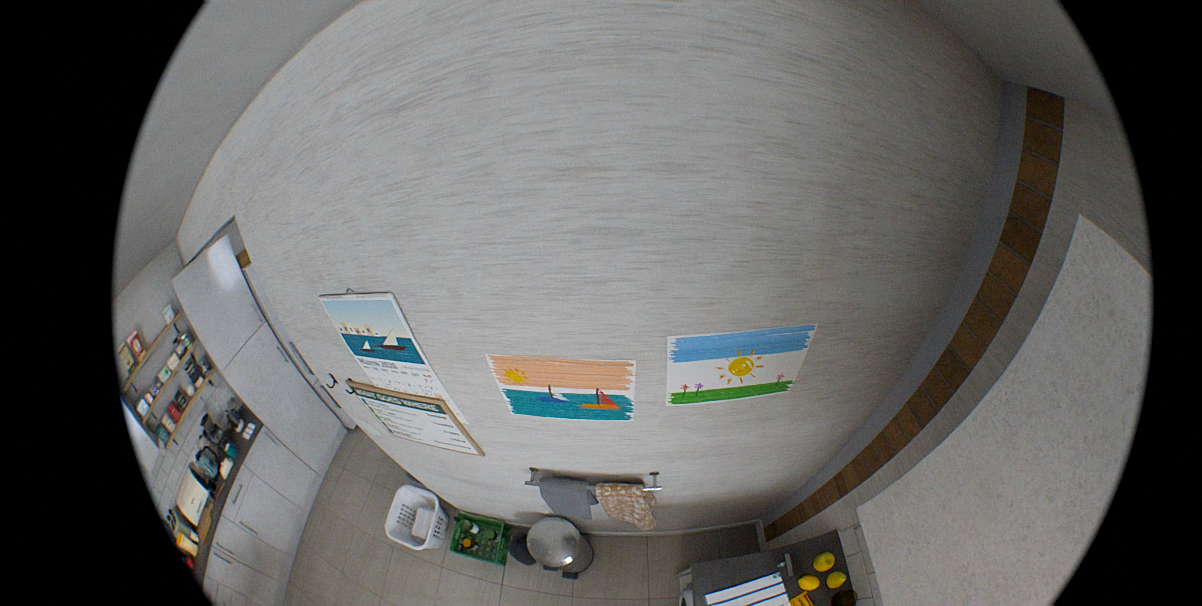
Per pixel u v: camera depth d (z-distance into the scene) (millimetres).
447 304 463
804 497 1043
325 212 340
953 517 176
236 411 665
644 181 357
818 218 379
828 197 359
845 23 207
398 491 1308
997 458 139
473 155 326
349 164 302
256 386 855
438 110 285
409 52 227
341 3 126
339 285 433
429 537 1110
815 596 532
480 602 980
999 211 275
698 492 987
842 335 516
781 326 496
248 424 725
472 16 216
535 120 308
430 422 688
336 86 221
